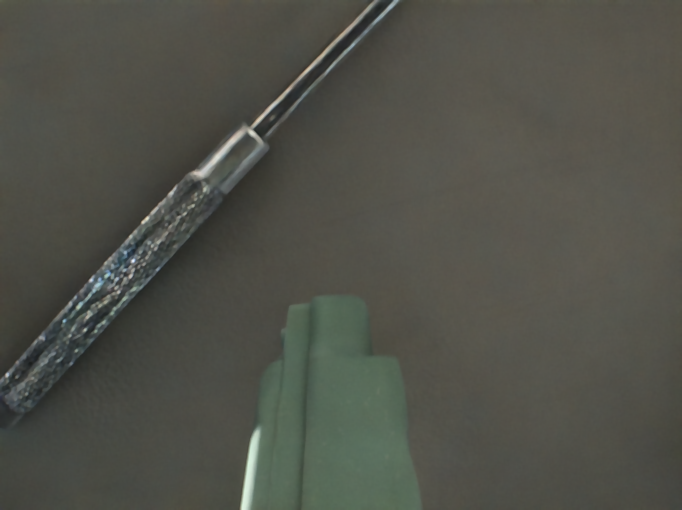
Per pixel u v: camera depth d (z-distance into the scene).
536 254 0.207
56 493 0.206
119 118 0.193
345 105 0.197
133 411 0.204
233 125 0.196
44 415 0.202
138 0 0.189
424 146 0.200
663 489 0.222
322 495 0.086
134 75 0.192
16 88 0.190
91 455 0.205
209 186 0.188
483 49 0.198
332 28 0.194
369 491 0.087
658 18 0.201
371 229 0.202
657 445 0.219
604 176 0.206
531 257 0.207
